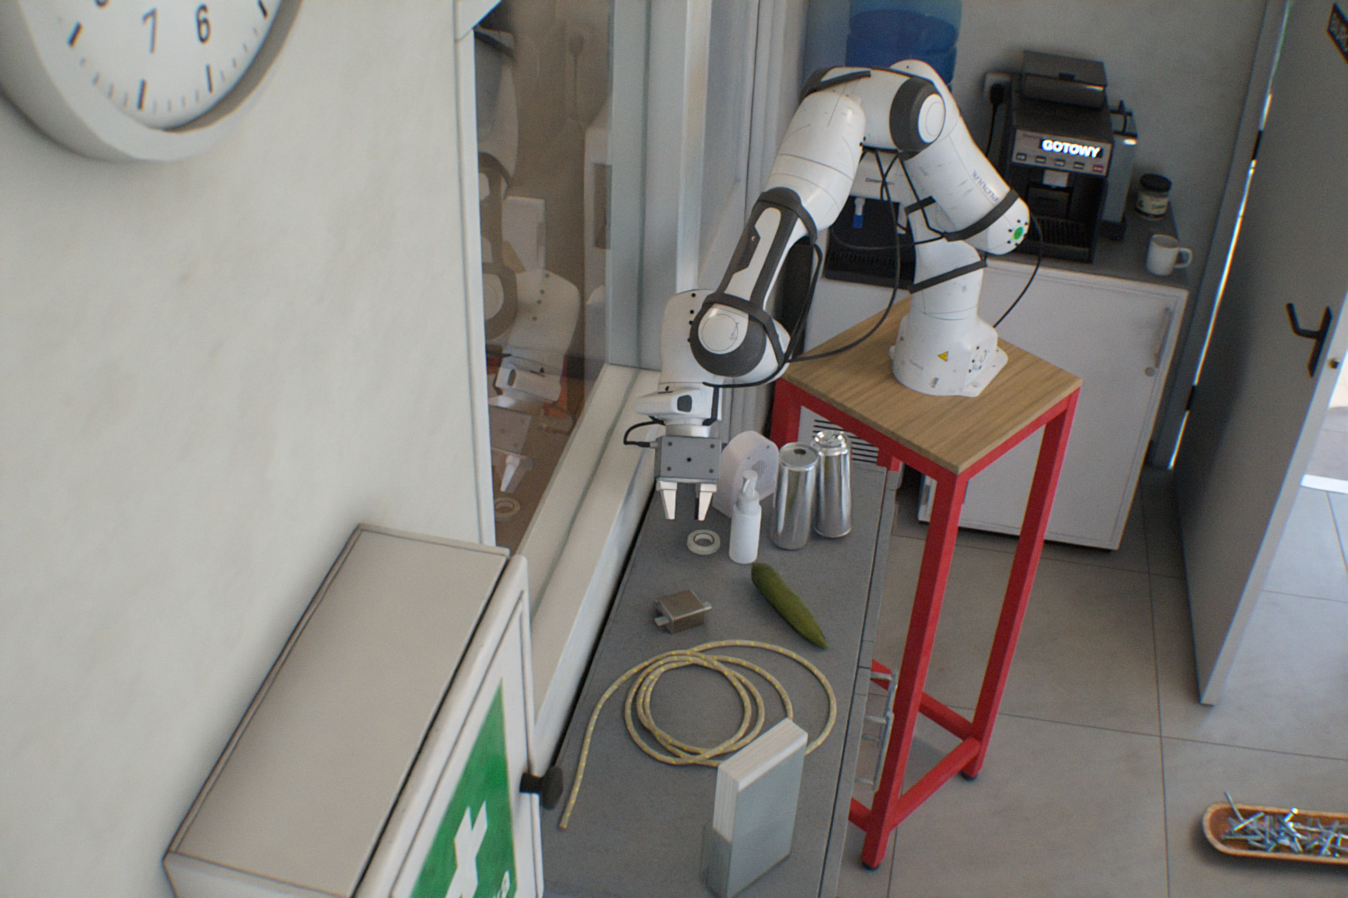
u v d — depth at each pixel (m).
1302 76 3.001
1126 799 2.969
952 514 2.238
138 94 0.532
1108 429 3.389
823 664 1.833
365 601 0.869
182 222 0.635
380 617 0.858
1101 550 3.667
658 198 1.980
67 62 0.463
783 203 1.791
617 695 1.774
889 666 3.301
